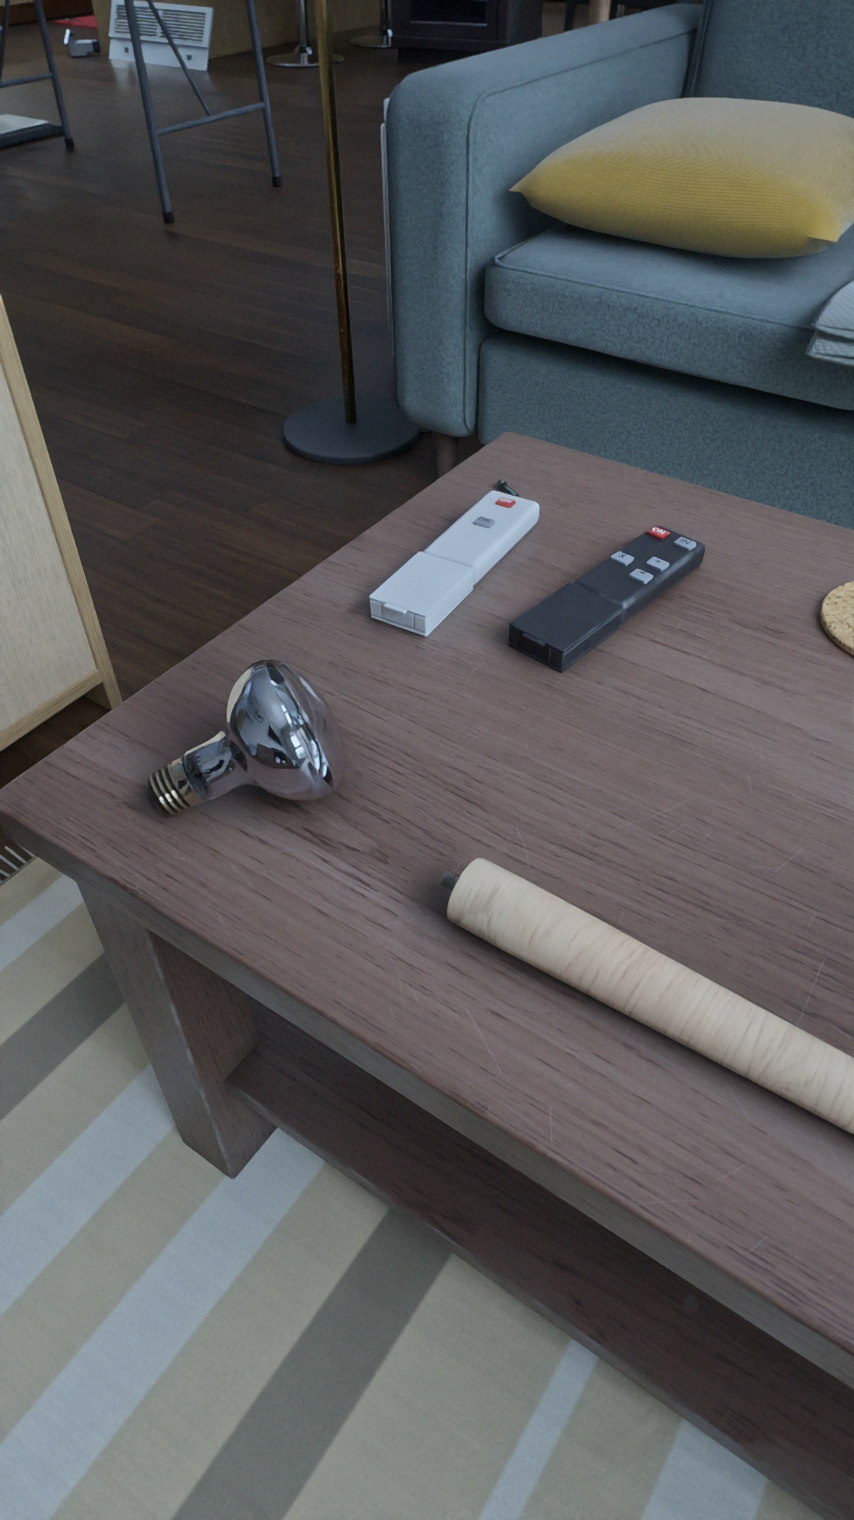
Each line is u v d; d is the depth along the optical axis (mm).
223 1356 716
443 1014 434
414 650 627
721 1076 411
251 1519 647
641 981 413
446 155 1229
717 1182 379
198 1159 823
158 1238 777
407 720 578
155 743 565
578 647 608
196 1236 778
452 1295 745
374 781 541
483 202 1273
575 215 1244
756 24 1460
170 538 1564
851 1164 383
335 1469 666
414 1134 693
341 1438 679
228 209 2940
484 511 719
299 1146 831
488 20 4549
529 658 620
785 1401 574
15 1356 717
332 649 629
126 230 2791
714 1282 366
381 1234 778
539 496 771
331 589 679
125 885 489
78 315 2297
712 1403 573
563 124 1344
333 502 1644
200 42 4646
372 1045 424
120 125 3808
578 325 1248
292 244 2683
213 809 526
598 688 598
